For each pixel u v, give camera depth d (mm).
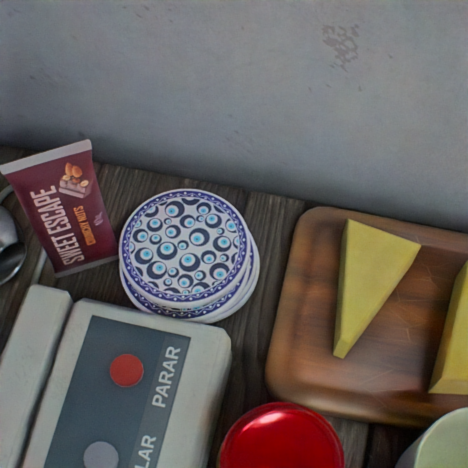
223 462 358
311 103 481
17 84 539
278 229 568
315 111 488
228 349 453
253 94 487
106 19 450
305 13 407
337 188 568
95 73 505
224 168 581
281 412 370
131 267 504
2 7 459
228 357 479
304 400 481
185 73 483
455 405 479
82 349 443
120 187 589
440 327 506
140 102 526
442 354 472
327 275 529
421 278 526
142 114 539
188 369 437
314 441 362
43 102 554
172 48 463
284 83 469
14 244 512
